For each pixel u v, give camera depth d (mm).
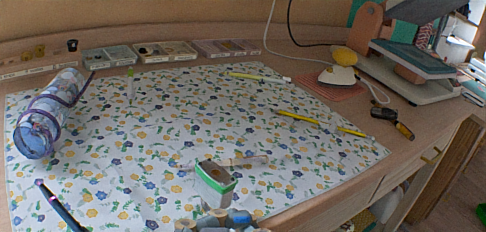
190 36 757
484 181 2319
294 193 392
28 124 291
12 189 274
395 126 623
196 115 488
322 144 502
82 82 413
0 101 393
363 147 524
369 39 894
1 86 426
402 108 726
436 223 1738
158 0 663
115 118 434
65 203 287
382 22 933
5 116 367
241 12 830
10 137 337
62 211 266
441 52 2027
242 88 604
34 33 511
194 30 754
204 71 633
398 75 854
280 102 591
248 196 370
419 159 771
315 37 1052
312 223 482
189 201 337
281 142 480
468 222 1798
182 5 710
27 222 250
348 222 1134
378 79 816
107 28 608
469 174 2357
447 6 761
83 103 444
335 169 452
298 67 778
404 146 565
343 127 566
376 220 1349
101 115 432
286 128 514
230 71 660
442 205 1907
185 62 655
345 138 534
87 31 580
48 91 349
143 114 459
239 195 368
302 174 427
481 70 2175
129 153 381
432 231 1669
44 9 500
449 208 1893
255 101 571
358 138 545
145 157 383
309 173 432
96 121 416
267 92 614
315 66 817
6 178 282
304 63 815
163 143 414
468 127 1329
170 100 510
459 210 1895
